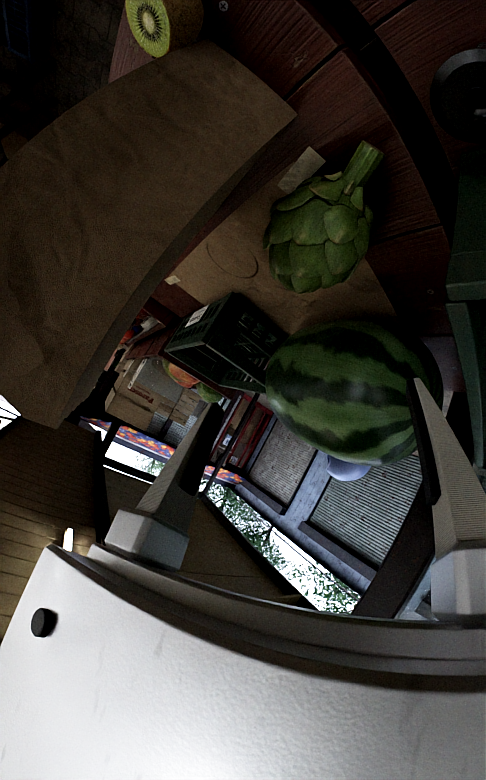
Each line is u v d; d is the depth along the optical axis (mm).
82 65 504
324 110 112
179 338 591
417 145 136
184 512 67
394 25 51
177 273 462
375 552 3569
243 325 528
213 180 108
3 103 471
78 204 88
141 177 98
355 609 339
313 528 4491
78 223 91
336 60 76
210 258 367
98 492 1959
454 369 301
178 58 79
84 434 3533
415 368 220
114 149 87
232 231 287
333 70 82
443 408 2013
